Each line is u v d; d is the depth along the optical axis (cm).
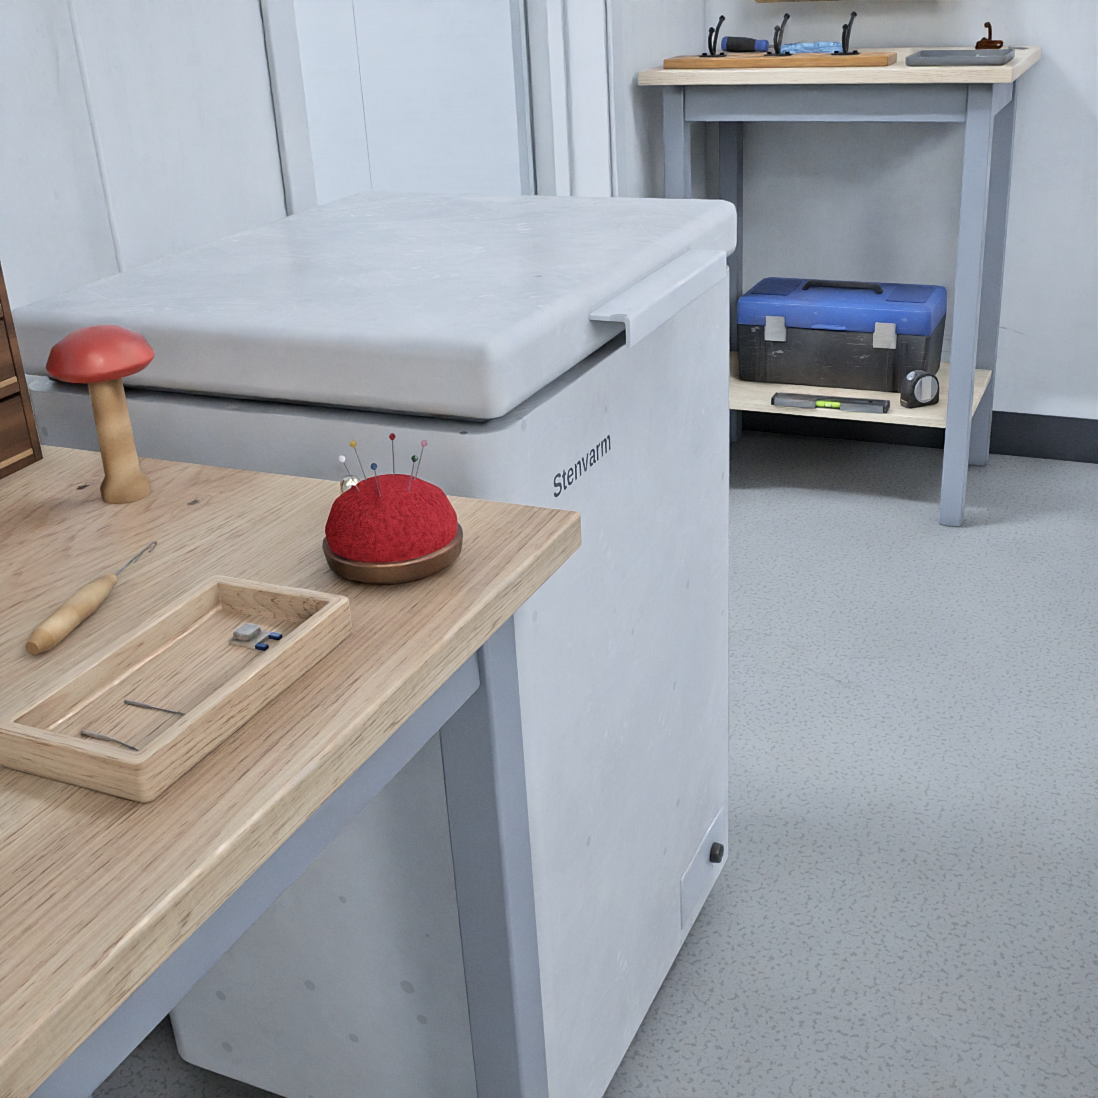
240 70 149.1
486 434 92.8
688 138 256.3
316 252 120.5
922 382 259.5
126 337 87.4
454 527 77.9
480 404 91.3
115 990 49.7
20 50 120.6
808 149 287.7
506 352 90.7
